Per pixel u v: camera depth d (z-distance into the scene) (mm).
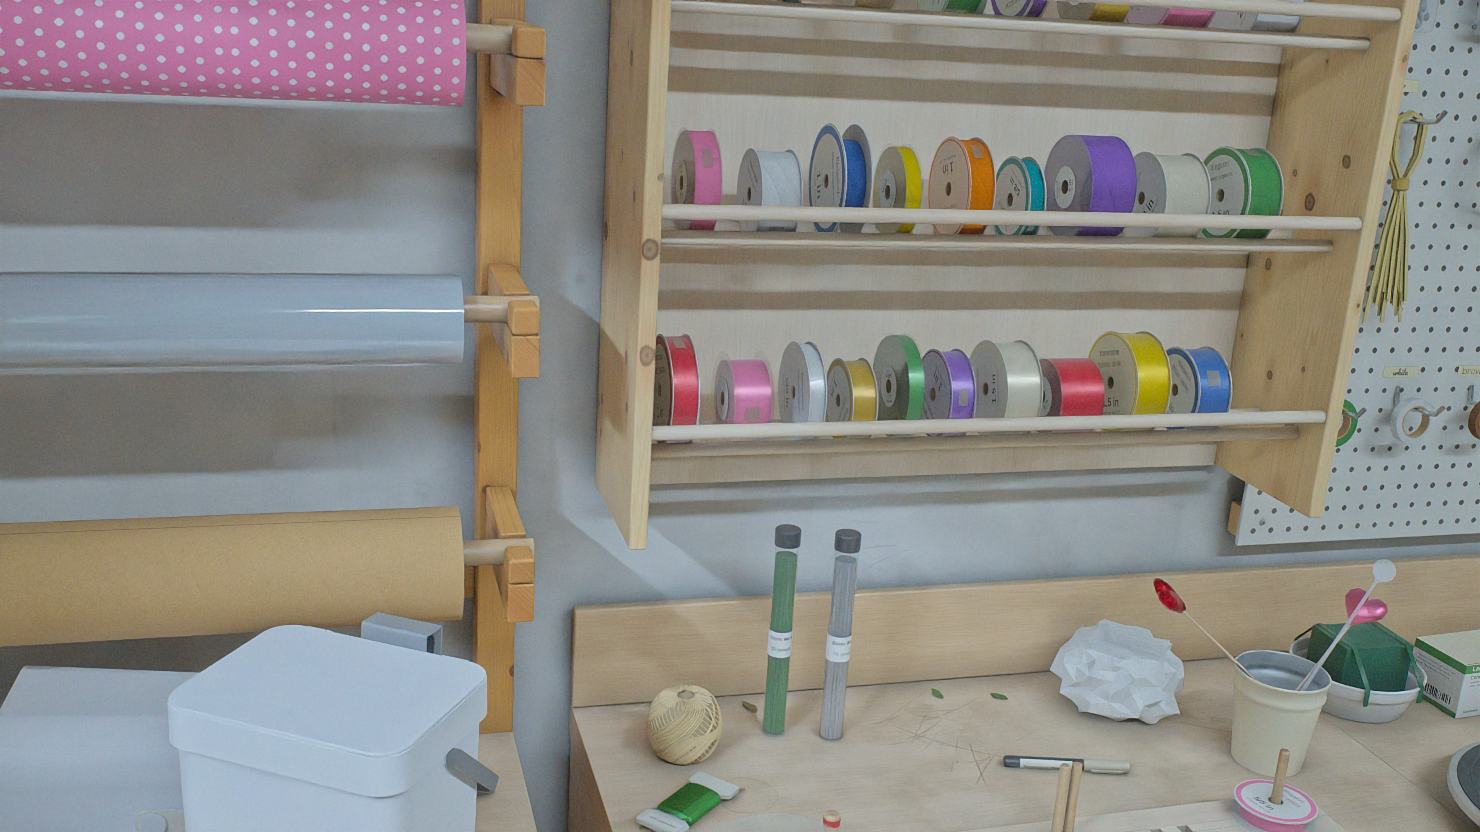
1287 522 1781
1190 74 1585
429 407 1486
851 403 1439
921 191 1387
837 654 1539
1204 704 1708
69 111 1315
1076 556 1756
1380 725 1683
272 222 1391
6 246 1334
